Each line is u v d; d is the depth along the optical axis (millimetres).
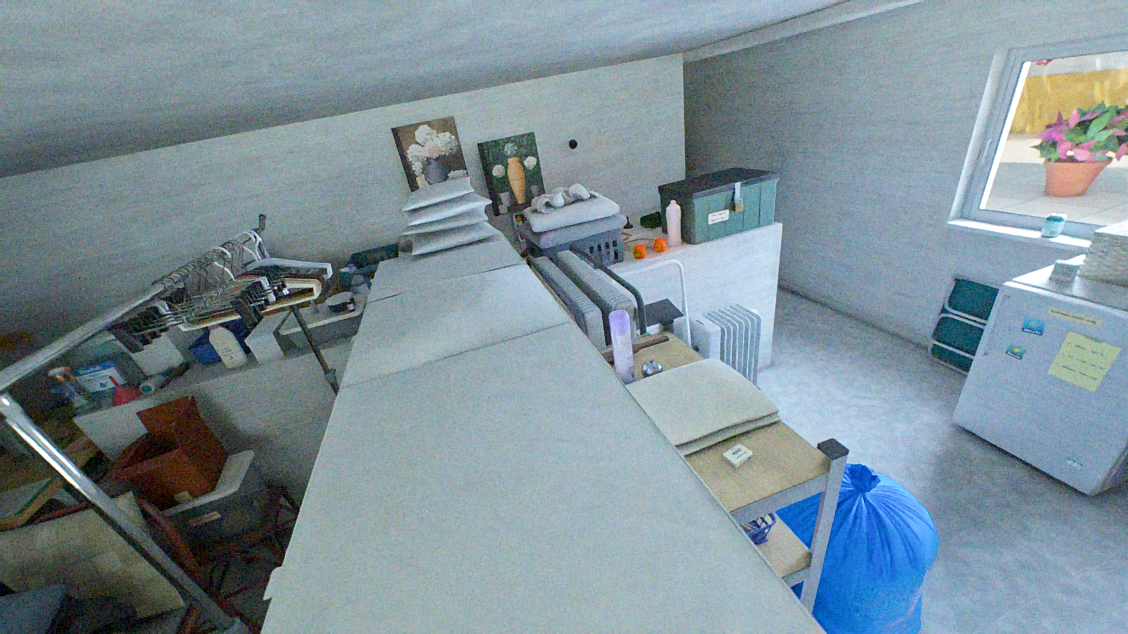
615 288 1539
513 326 1008
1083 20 1795
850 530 1273
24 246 2363
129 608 1351
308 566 526
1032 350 1805
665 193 2543
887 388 2576
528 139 2850
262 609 2004
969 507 1850
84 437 2000
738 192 2336
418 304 1205
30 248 2375
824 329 3247
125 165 2341
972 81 2211
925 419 2317
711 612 400
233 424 2061
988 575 1608
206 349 2070
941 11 2252
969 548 1704
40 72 647
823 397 2604
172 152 2375
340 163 2629
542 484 566
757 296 2670
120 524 671
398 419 759
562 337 938
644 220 2991
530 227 2341
